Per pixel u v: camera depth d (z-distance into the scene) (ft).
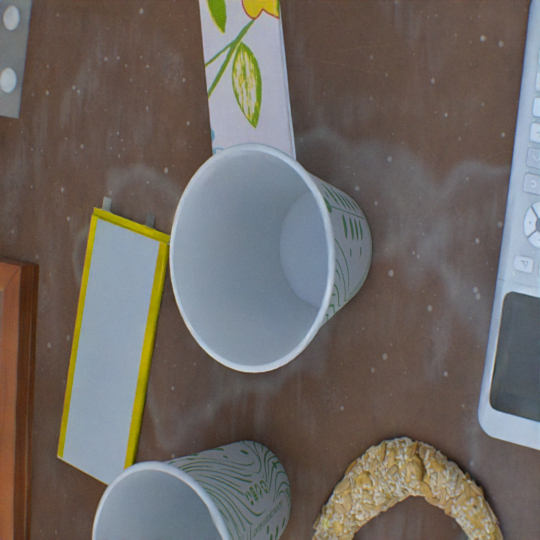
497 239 1.419
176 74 1.638
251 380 1.603
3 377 1.752
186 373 1.655
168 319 1.666
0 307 1.769
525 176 1.345
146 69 1.663
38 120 1.769
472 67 1.422
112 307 1.698
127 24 1.676
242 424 1.614
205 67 1.604
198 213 1.284
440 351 1.464
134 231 1.671
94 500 1.754
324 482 1.556
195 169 1.630
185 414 1.660
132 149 1.682
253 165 1.288
